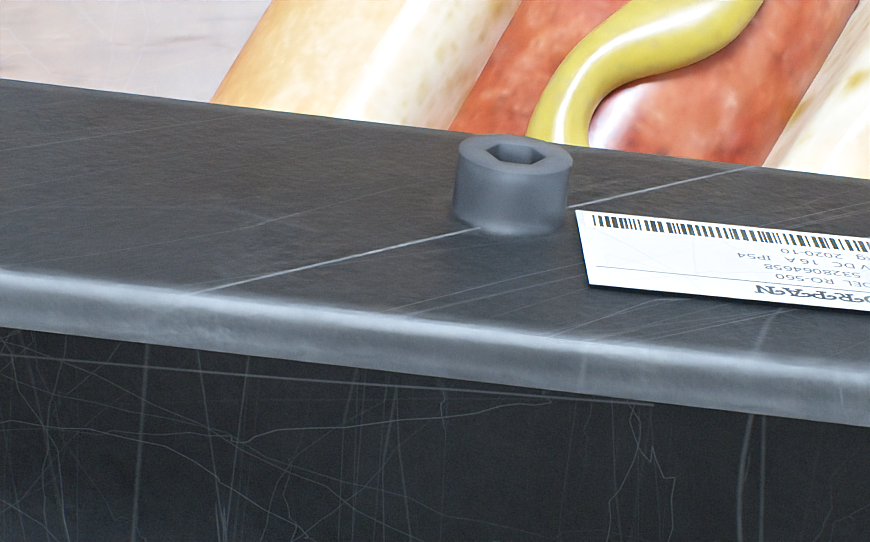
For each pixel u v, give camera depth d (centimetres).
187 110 9.1
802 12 15.7
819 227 8.6
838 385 7.4
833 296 7.9
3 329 8.4
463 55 15.8
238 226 8.0
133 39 20.1
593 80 15.0
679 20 15.0
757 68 15.6
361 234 8.0
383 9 15.5
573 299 7.7
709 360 7.4
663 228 8.3
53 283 7.3
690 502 8.6
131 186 8.2
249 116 9.1
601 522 8.6
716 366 7.4
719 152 15.6
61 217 7.9
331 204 8.3
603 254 8.0
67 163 8.4
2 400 8.5
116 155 8.5
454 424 8.5
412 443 8.5
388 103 15.3
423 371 7.4
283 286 7.5
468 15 15.7
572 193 8.7
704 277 7.9
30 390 8.5
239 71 16.5
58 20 20.1
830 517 8.6
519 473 8.6
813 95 15.9
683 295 7.8
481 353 7.4
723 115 15.5
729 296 7.8
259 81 16.0
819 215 8.7
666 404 8.4
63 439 8.6
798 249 8.3
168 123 8.9
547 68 15.6
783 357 7.4
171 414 8.5
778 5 15.6
